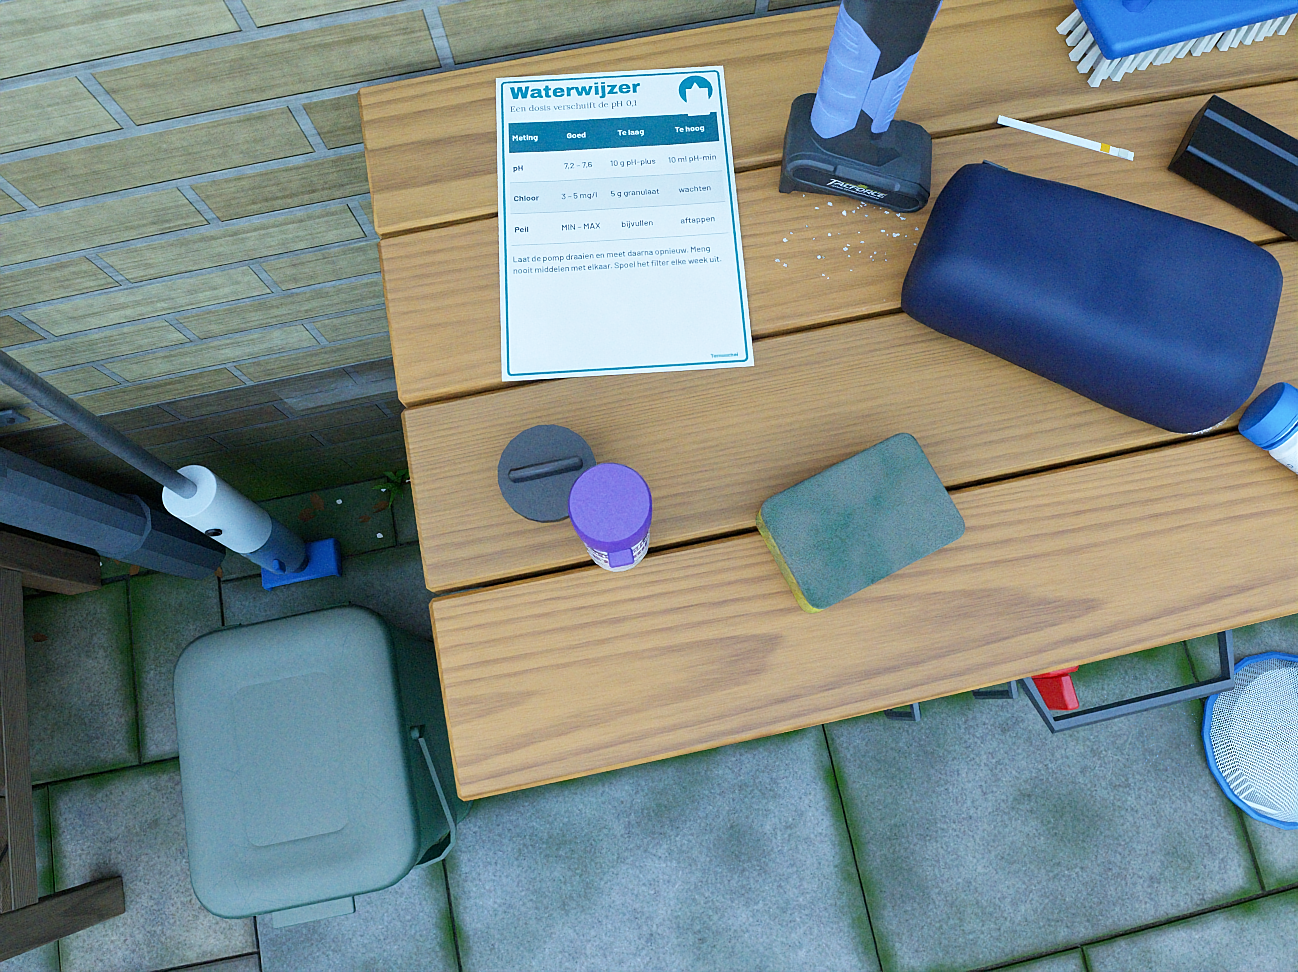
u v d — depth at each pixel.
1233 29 0.556
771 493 0.498
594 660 0.475
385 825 0.923
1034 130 0.556
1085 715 0.532
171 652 1.357
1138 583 0.486
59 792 1.304
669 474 0.500
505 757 0.462
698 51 0.570
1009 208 0.467
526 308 0.523
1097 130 0.557
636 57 0.569
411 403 0.517
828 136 0.493
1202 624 0.480
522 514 0.466
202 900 0.907
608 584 0.485
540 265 0.531
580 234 0.536
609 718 0.467
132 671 1.356
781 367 0.516
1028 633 0.479
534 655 0.475
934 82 0.565
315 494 1.417
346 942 1.257
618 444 0.504
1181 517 0.495
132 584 1.384
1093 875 1.283
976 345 0.500
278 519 1.410
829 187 0.524
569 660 0.475
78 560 1.331
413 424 0.507
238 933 1.258
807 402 0.511
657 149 0.551
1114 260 0.457
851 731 1.333
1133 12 0.535
